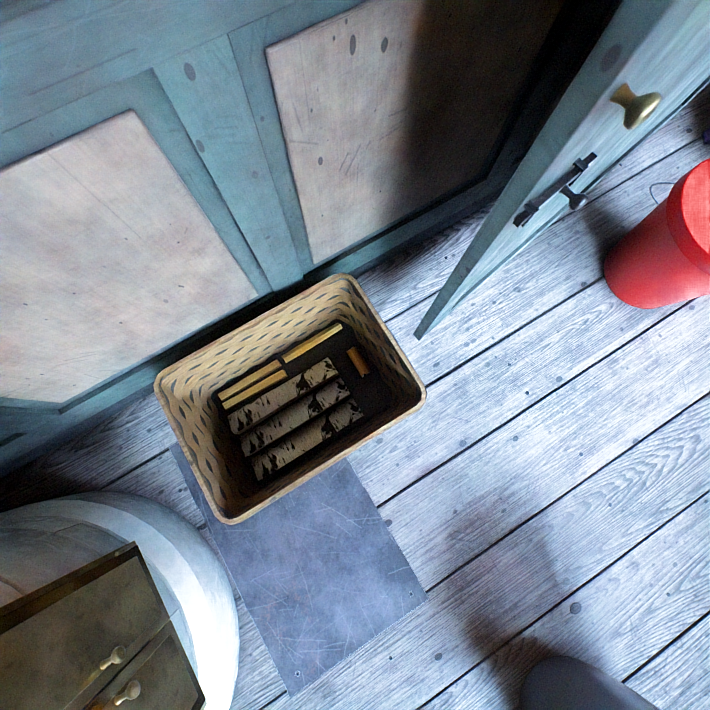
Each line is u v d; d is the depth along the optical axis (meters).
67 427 0.810
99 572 0.533
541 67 0.609
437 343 0.958
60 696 0.397
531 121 0.739
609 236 1.032
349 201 0.642
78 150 0.329
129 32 0.272
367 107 0.473
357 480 0.880
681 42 0.320
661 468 0.897
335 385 0.885
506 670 0.801
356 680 0.793
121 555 0.589
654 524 0.869
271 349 0.896
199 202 0.469
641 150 1.095
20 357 0.531
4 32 0.238
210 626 0.698
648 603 0.833
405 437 0.905
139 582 0.590
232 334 0.745
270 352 0.906
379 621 0.816
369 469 0.888
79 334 0.558
